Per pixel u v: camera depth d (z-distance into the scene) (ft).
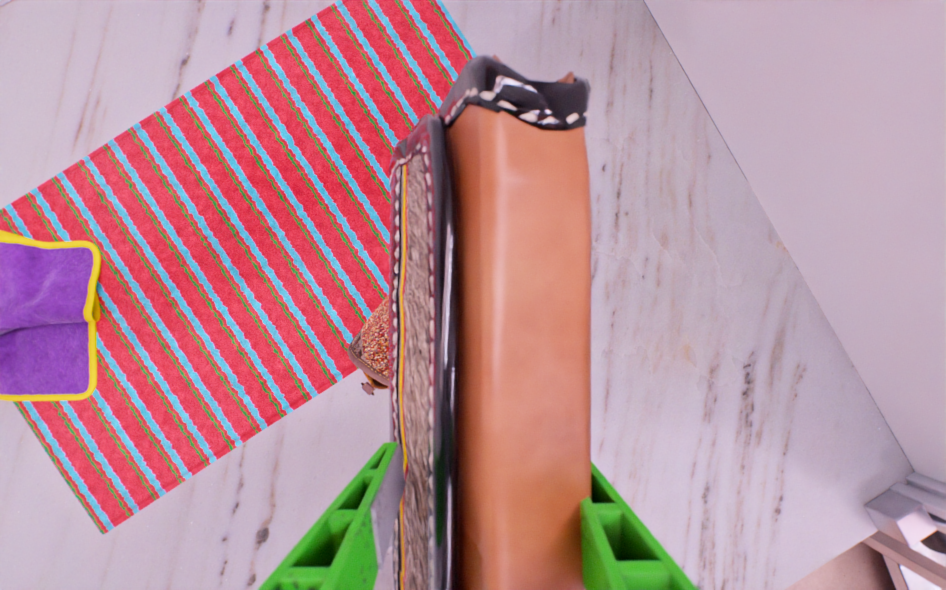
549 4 1.547
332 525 0.259
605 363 1.535
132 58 1.491
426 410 0.301
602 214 1.543
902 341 1.332
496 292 0.238
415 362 0.334
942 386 1.289
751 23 1.233
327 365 1.486
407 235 0.378
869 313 1.387
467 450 0.272
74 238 1.461
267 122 1.492
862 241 1.277
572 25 1.549
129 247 1.467
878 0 0.941
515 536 0.245
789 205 1.450
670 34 1.528
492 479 0.241
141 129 1.476
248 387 1.476
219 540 1.477
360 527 0.249
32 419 1.448
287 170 1.492
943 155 0.982
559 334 0.253
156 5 1.497
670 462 1.538
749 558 1.543
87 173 1.467
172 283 1.472
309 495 1.490
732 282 1.556
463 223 0.277
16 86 1.476
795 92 1.222
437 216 0.259
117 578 1.463
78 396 1.448
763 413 1.553
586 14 1.552
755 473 1.549
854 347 1.518
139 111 1.489
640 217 1.548
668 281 1.548
